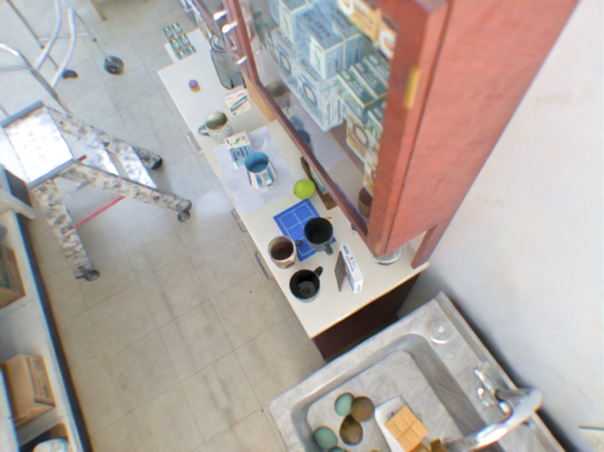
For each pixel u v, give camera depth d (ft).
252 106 4.945
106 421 6.460
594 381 2.470
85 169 5.621
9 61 10.120
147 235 7.732
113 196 8.171
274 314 6.866
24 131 5.814
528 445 3.252
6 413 5.038
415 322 3.726
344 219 4.213
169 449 6.201
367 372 4.399
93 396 6.637
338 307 3.853
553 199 1.993
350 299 3.872
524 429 3.299
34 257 7.714
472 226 2.833
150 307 7.147
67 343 7.043
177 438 6.251
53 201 5.694
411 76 1.229
